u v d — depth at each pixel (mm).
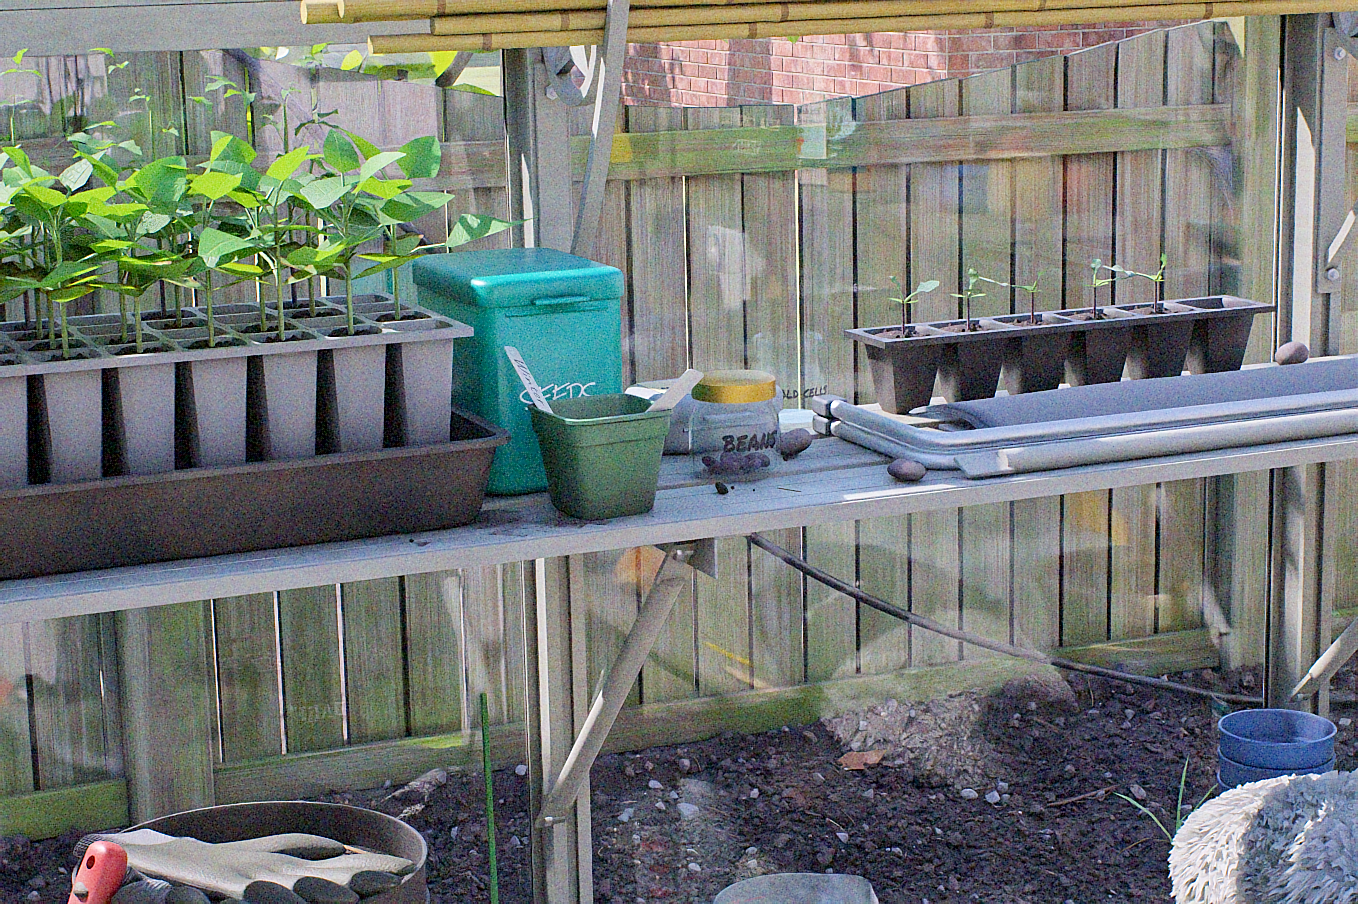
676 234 3846
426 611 3794
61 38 1655
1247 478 4278
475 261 1697
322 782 3753
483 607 3828
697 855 3718
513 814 3851
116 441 1508
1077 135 4065
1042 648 4235
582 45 1715
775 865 3693
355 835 1781
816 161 3892
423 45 1630
